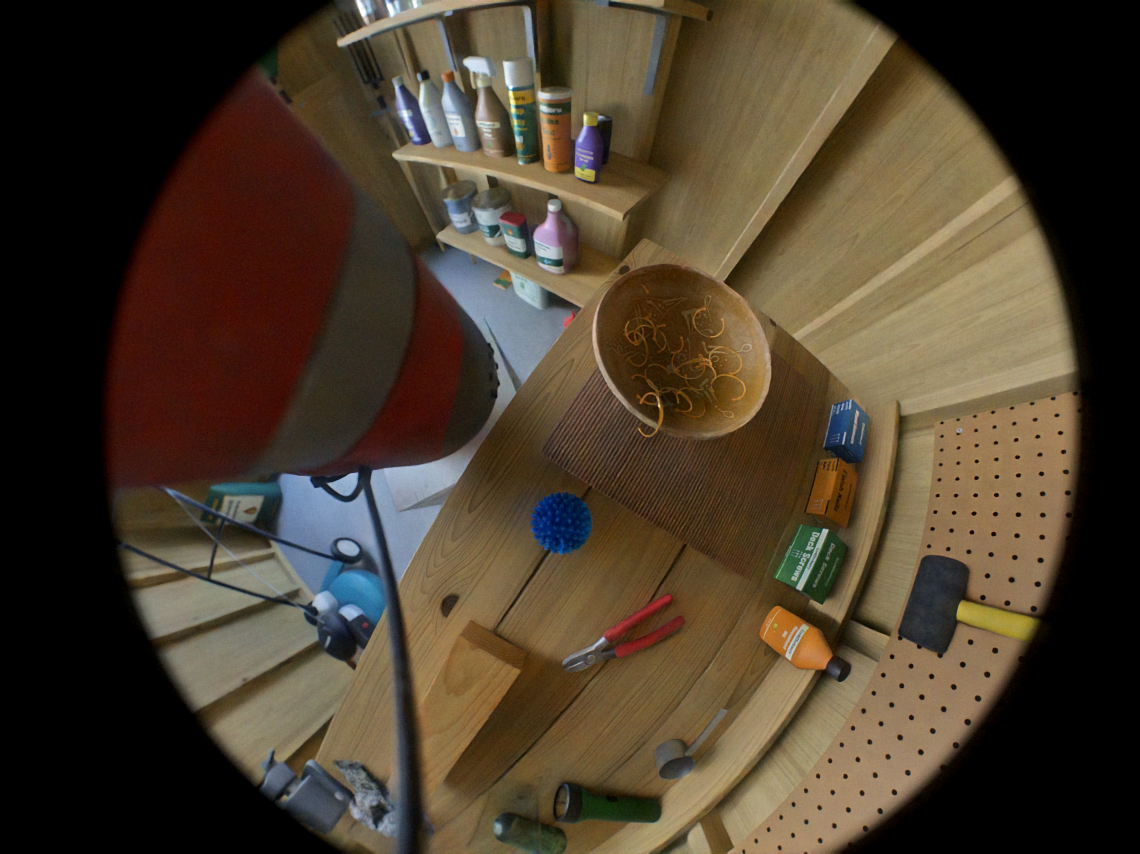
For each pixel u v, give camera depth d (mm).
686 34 211
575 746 222
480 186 925
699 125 391
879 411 325
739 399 287
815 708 193
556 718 233
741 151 397
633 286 299
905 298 363
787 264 586
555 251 772
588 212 839
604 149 456
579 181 476
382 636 237
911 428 287
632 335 316
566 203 843
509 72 263
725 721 237
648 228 778
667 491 304
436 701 196
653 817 160
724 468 315
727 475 313
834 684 197
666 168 544
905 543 227
